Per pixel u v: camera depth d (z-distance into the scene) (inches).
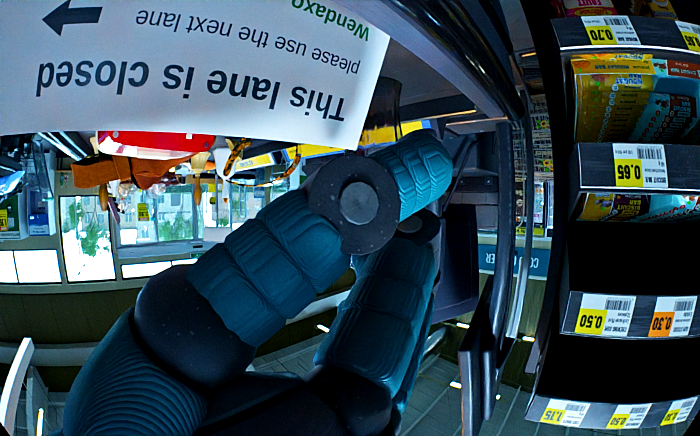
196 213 236.31
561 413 7.64
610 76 7.41
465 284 23.53
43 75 2.11
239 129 5.59
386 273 2.04
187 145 8.30
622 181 6.12
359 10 5.02
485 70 7.12
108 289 167.67
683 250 7.79
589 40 6.22
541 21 16.37
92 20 2.40
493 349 13.86
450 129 19.12
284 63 5.47
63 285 131.70
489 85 8.14
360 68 6.74
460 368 12.40
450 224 23.69
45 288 115.14
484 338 15.08
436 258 2.48
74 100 2.89
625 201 9.27
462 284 23.40
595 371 9.49
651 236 10.80
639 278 8.95
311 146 21.52
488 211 27.30
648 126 8.41
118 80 3.41
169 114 4.44
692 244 6.95
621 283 8.51
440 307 22.25
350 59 6.42
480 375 13.65
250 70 5.09
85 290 149.31
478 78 7.79
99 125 3.50
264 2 4.45
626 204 9.25
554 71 16.23
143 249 193.12
